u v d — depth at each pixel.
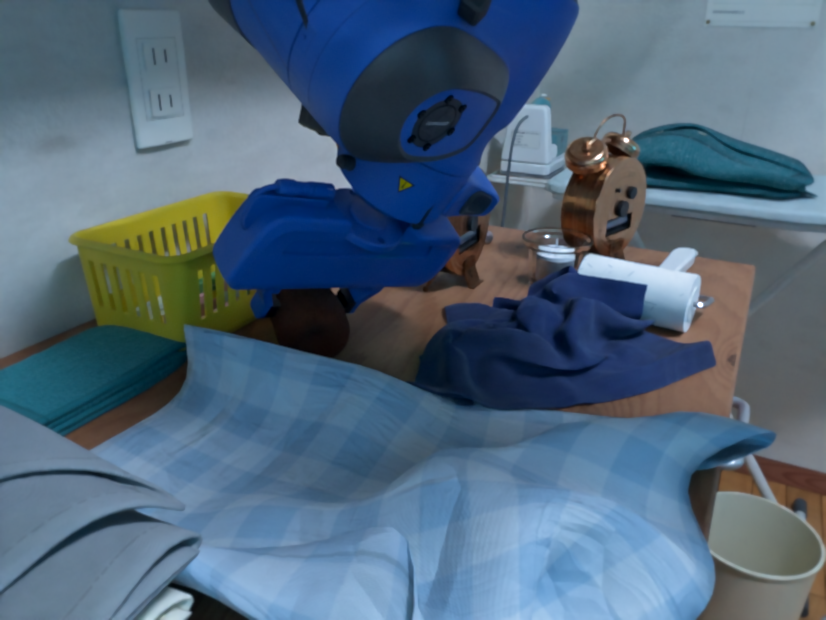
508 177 1.297
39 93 0.542
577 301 0.572
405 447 0.423
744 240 1.561
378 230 0.516
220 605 0.326
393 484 0.353
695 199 1.161
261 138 0.788
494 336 0.542
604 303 0.603
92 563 0.251
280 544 0.332
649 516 0.367
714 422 0.402
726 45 1.445
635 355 0.558
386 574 0.273
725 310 0.665
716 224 1.576
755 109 1.461
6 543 0.254
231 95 0.732
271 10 0.353
